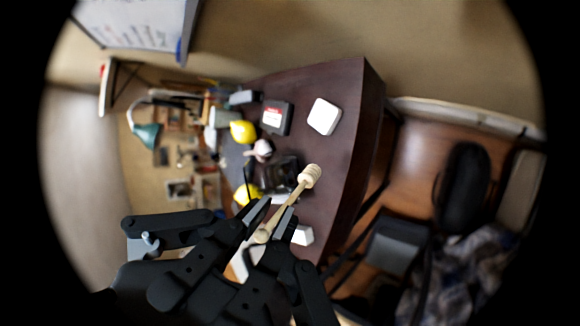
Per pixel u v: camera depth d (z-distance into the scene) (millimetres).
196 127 2820
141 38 204
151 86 999
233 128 370
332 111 221
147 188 2291
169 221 55
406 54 243
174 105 589
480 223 286
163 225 51
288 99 324
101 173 1031
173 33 231
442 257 308
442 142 556
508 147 210
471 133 414
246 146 428
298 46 345
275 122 329
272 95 372
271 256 62
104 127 1187
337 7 172
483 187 252
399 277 586
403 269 441
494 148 291
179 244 58
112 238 832
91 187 702
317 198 259
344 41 278
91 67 229
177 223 57
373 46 263
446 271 218
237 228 73
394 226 616
